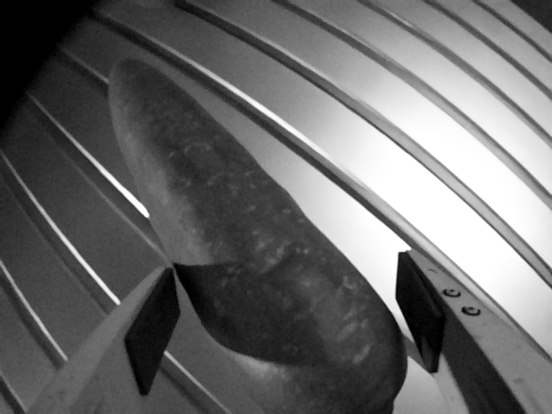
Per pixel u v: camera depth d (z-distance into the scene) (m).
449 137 0.209
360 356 0.080
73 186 0.159
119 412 0.059
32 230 0.152
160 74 0.094
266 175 0.093
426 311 0.079
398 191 0.199
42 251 0.154
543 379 0.054
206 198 0.080
